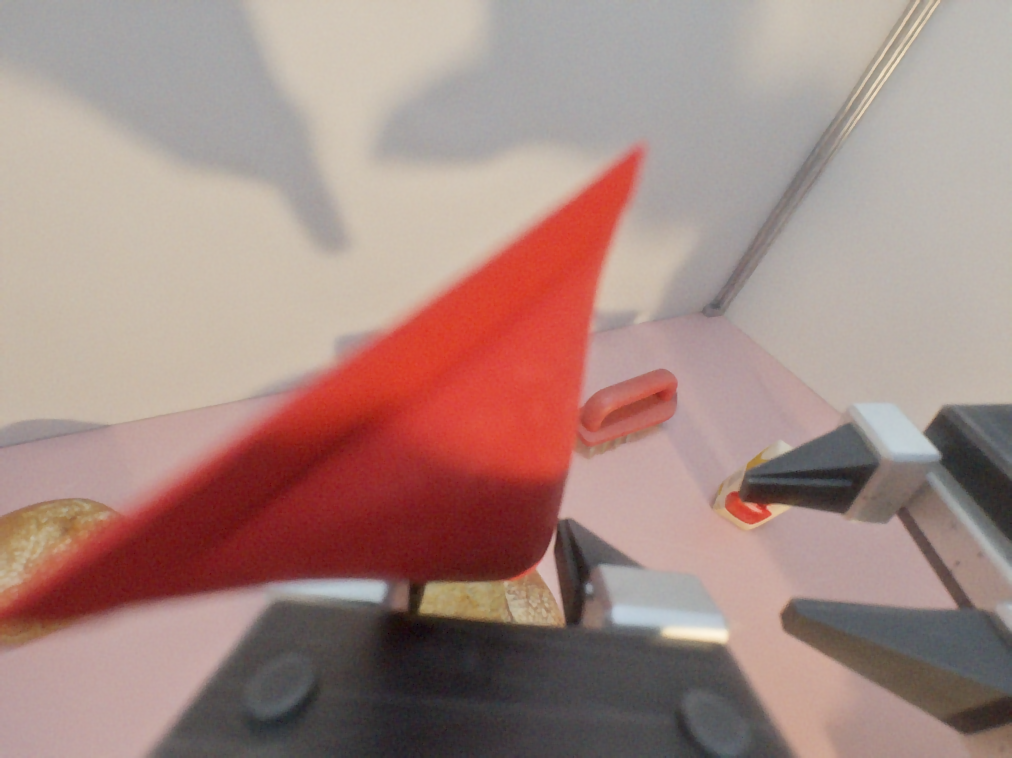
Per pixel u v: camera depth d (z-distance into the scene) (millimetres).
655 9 290
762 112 403
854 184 461
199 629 270
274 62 230
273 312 350
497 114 302
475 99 288
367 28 235
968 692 61
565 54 289
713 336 620
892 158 424
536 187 363
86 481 329
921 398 444
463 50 263
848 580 361
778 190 508
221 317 334
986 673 59
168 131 233
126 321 305
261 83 234
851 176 462
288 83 239
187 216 270
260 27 217
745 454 454
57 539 250
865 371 491
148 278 289
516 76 288
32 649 249
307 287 346
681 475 420
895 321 452
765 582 349
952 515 83
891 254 443
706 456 444
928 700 68
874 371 482
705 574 347
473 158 320
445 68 266
